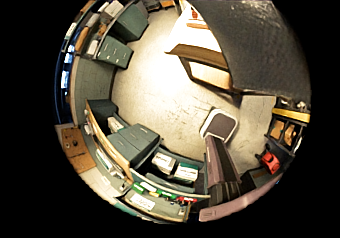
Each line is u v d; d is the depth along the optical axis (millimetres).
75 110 436
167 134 1185
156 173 765
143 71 1314
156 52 1263
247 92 605
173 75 1178
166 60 1212
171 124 1172
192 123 1099
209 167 340
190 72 678
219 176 215
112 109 1296
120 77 1492
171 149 1167
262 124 787
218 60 224
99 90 1165
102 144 510
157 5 1075
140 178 338
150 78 1271
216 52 184
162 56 1231
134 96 1353
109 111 1209
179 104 1149
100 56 662
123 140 660
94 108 802
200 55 239
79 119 527
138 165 494
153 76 1258
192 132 1095
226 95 997
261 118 806
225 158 394
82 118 630
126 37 1233
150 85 1267
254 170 559
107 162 360
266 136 657
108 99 1456
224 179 184
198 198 205
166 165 732
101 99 1235
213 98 1041
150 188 281
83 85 667
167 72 1201
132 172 358
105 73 1239
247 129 878
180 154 1128
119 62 1115
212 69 841
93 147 462
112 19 529
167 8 1234
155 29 1307
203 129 834
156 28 1302
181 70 1151
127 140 700
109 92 1503
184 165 807
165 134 1194
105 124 1085
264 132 747
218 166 304
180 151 1129
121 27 807
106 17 398
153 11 1398
